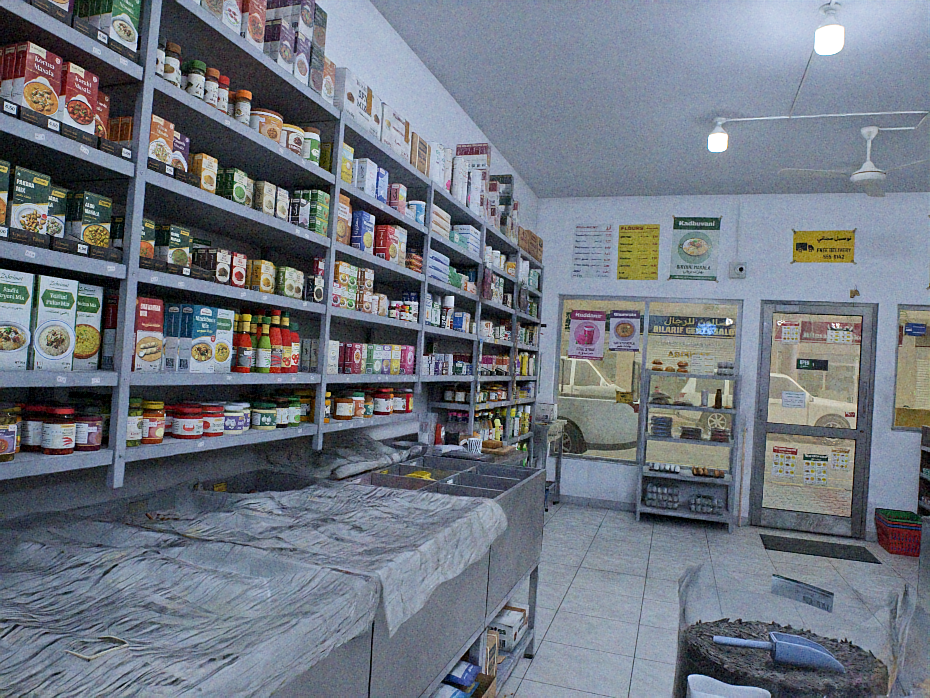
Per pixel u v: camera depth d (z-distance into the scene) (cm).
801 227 613.3
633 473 655.5
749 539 566.0
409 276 319.0
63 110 142.2
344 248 258.2
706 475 598.9
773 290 619.4
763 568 479.5
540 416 646.0
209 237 231.5
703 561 489.6
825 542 567.3
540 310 594.4
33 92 134.9
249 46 197.3
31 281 137.2
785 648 109.4
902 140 463.4
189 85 179.8
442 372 370.9
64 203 151.8
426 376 345.8
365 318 278.0
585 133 498.4
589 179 618.4
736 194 633.3
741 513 613.8
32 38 139.2
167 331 185.9
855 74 370.7
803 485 608.5
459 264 431.4
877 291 590.1
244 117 199.4
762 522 617.1
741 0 306.7
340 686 130.3
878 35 326.9
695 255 643.9
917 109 409.9
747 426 622.3
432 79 412.3
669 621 364.9
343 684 131.5
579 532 556.5
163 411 182.7
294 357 235.6
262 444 267.4
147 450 168.6
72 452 149.0
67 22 140.3
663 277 653.4
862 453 591.7
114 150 154.2
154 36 162.2
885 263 588.8
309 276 241.9
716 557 502.7
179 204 187.4
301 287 236.9
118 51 154.1
